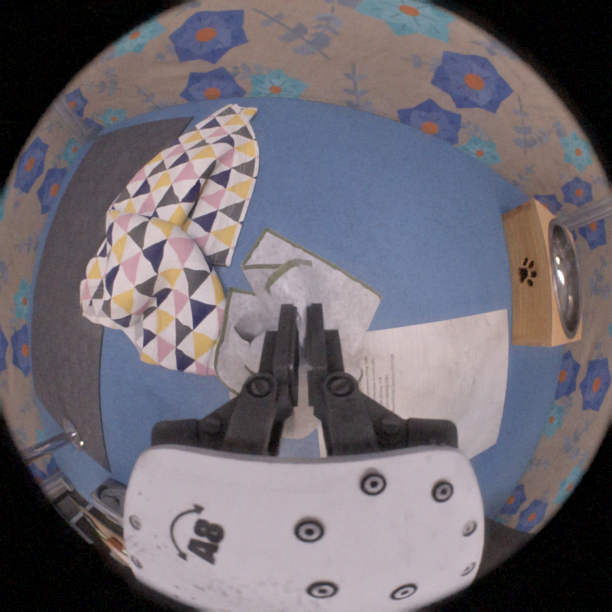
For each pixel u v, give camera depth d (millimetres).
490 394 236
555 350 258
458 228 249
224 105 241
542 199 253
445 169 257
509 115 134
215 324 199
